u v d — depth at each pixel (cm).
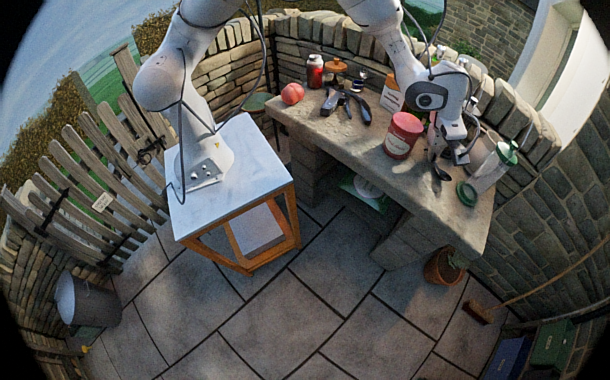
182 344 78.5
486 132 46.4
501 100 44.1
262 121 155.9
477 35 195.7
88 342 48.9
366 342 87.0
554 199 37.6
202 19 21.3
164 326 82.9
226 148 54.4
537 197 46.1
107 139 58.7
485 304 89.2
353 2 23.2
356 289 105.5
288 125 73.9
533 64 64.3
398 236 80.9
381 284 106.6
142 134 74.6
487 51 201.8
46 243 33.8
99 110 47.0
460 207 49.2
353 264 114.3
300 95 70.5
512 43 147.4
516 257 67.1
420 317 92.6
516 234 63.2
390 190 55.9
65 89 109.3
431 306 95.7
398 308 97.4
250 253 94.6
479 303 90.8
